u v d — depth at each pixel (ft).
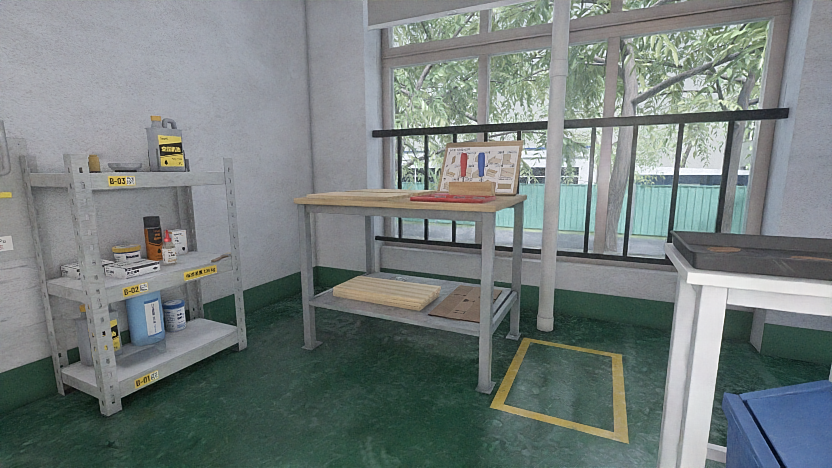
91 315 4.325
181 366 5.280
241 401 4.806
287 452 3.936
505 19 26.621
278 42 7.943
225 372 5.495
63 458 3.870
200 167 6.602
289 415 4.527
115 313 5.239
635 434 4.174
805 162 5.408
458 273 8.448
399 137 8.355
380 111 8.822
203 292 6.810
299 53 8.492
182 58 6.202
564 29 6.021
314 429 4.282
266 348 6.225
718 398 4.815
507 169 6.108
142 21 5.643
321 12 8.395
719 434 4.167
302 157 8.794
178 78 6.166
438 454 3.897
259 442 4.082
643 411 4.566
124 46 5.458
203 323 6.397
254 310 7.838
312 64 8.693
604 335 6.640
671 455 3.303
